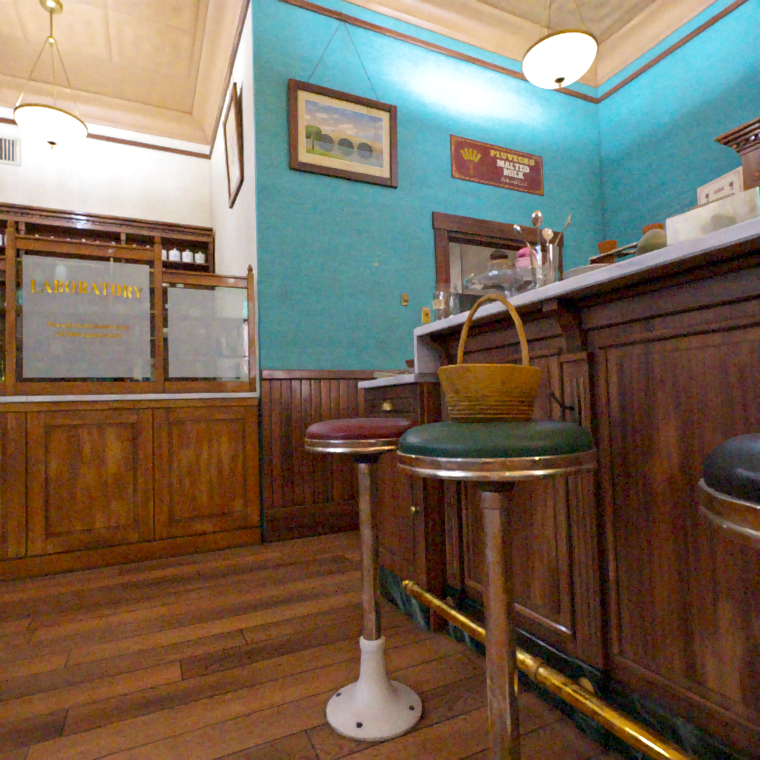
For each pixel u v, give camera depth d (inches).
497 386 30.81
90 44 157.84
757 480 13.76
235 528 115.90
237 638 69.33
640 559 42.31
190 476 112.36
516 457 27.40
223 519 114.86
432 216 143.60
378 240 136.03
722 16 137.25
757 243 31.76
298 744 46.94
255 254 124.84
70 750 47.15
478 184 151.83
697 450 37.82
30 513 99.14
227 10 142.98
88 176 186.43
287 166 125.95
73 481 102.65
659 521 40.70
